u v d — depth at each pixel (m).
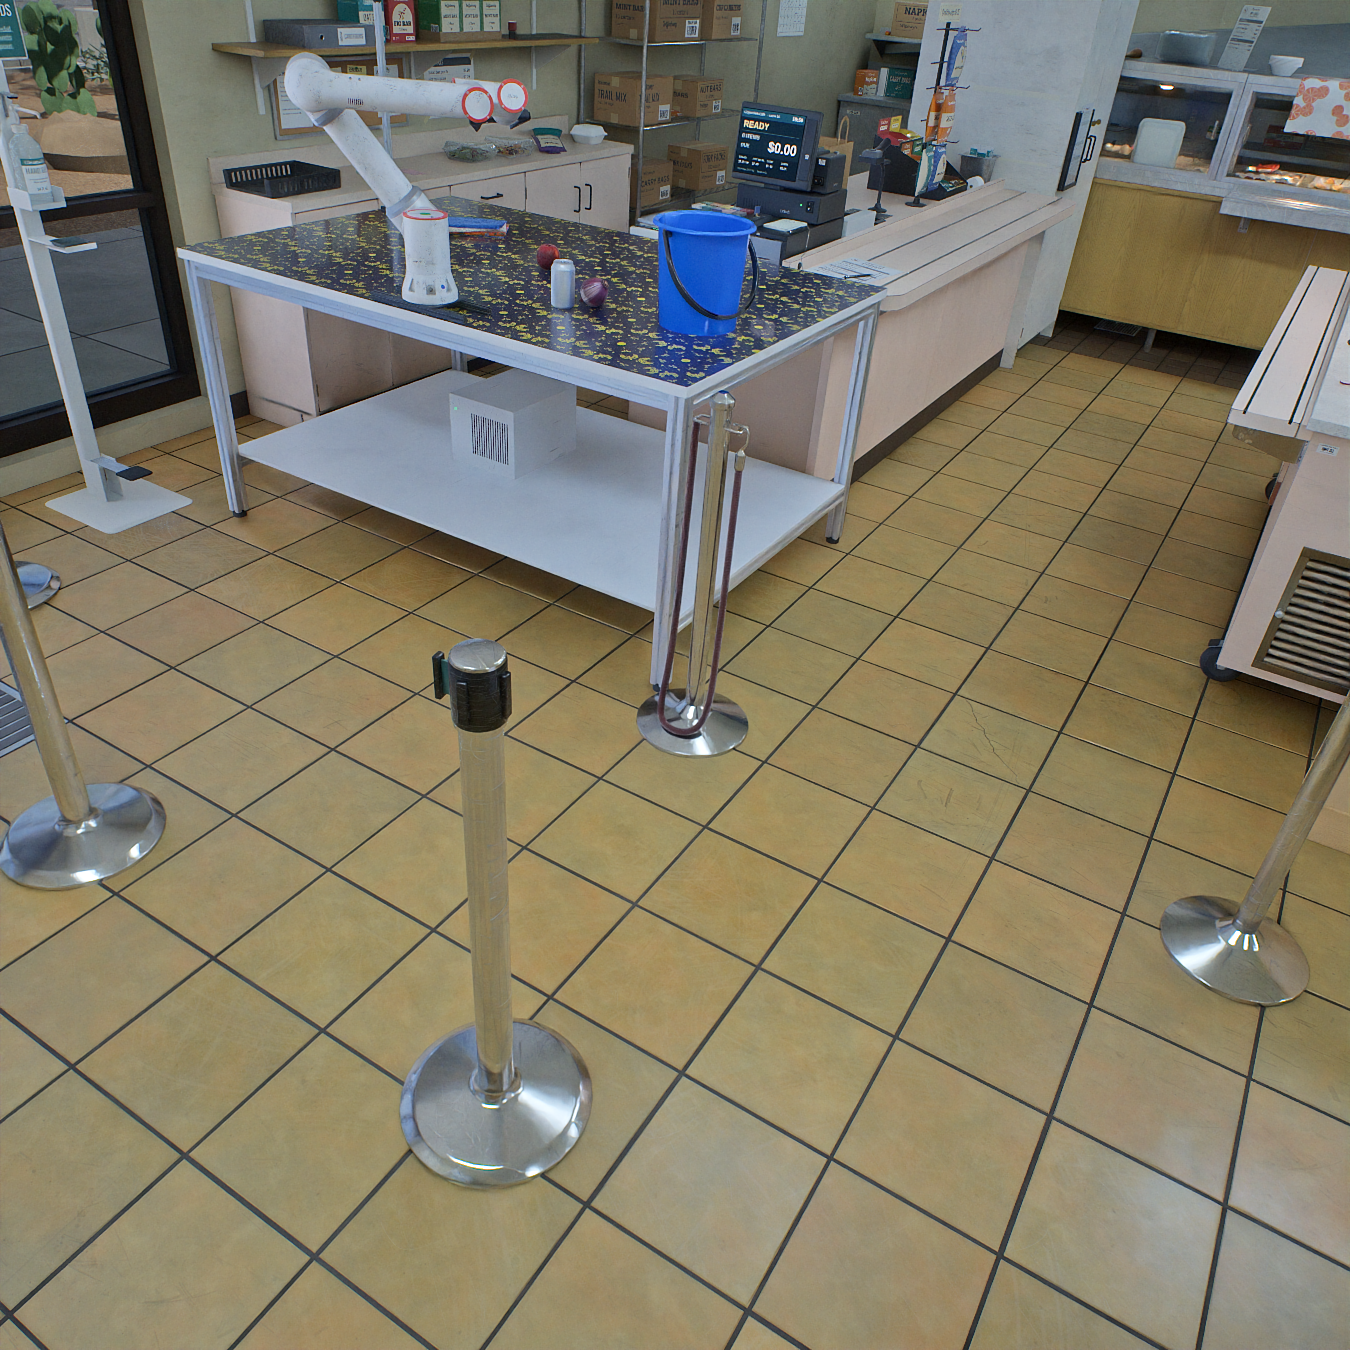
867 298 3.316
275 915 2.288
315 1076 1.977
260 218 3.999
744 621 3.417
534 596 3.463
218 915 2.278
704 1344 1.642
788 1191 1.853
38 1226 1.722
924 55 5.294
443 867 2.437
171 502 3.819
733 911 2.384
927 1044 2.125
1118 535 4.126
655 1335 1.648
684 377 2.596
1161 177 5.711
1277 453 2.760
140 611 3.235
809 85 7.770
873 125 8.178
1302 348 3.262
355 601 3.362
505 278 3.229
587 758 2.795
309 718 2.858
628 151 5.486
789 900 2.423
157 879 2.351
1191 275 5.843
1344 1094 2.092
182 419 4.299
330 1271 1.696
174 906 2.291
